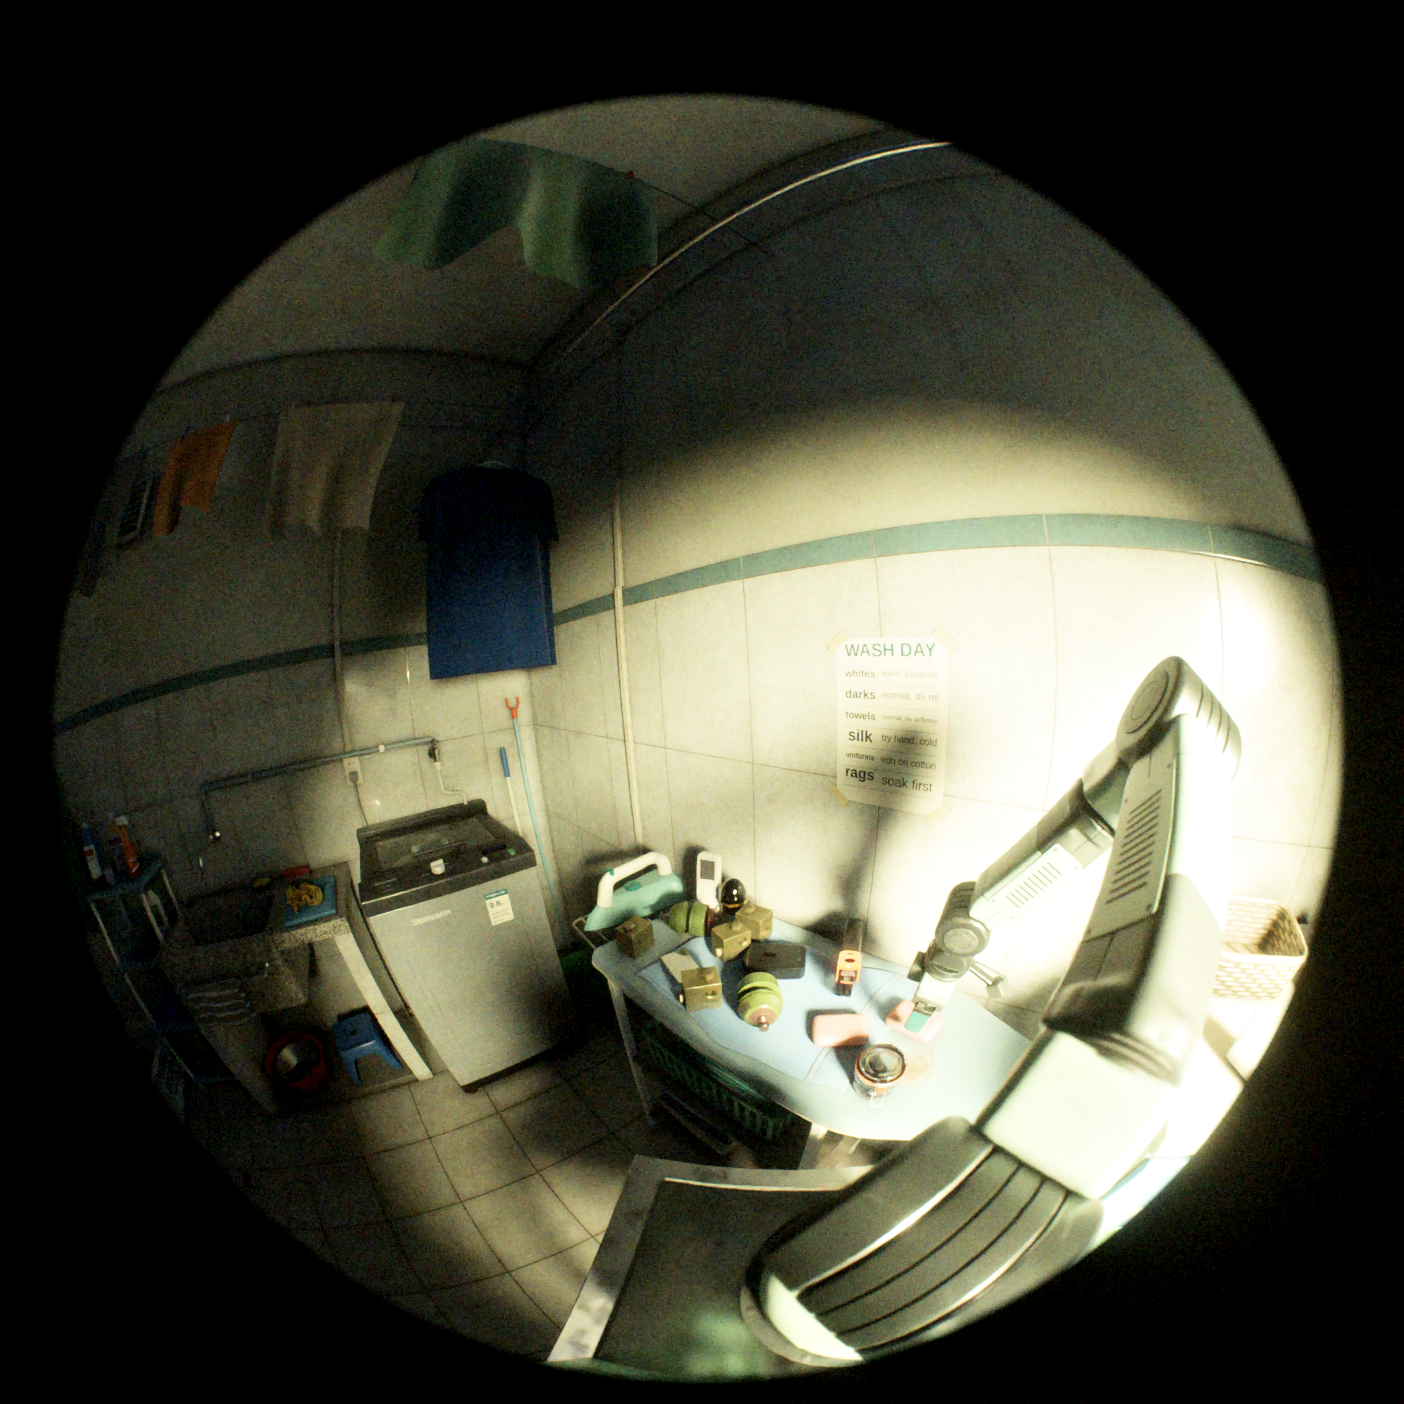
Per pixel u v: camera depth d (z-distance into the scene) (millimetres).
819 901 854
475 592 1145
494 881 1116
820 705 782
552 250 268
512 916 1158
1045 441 373
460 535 1070
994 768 557
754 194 451
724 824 1031
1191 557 244
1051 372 307
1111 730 404
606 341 968
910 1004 557
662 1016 648
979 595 527
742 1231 145
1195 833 98
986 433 440
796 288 551
